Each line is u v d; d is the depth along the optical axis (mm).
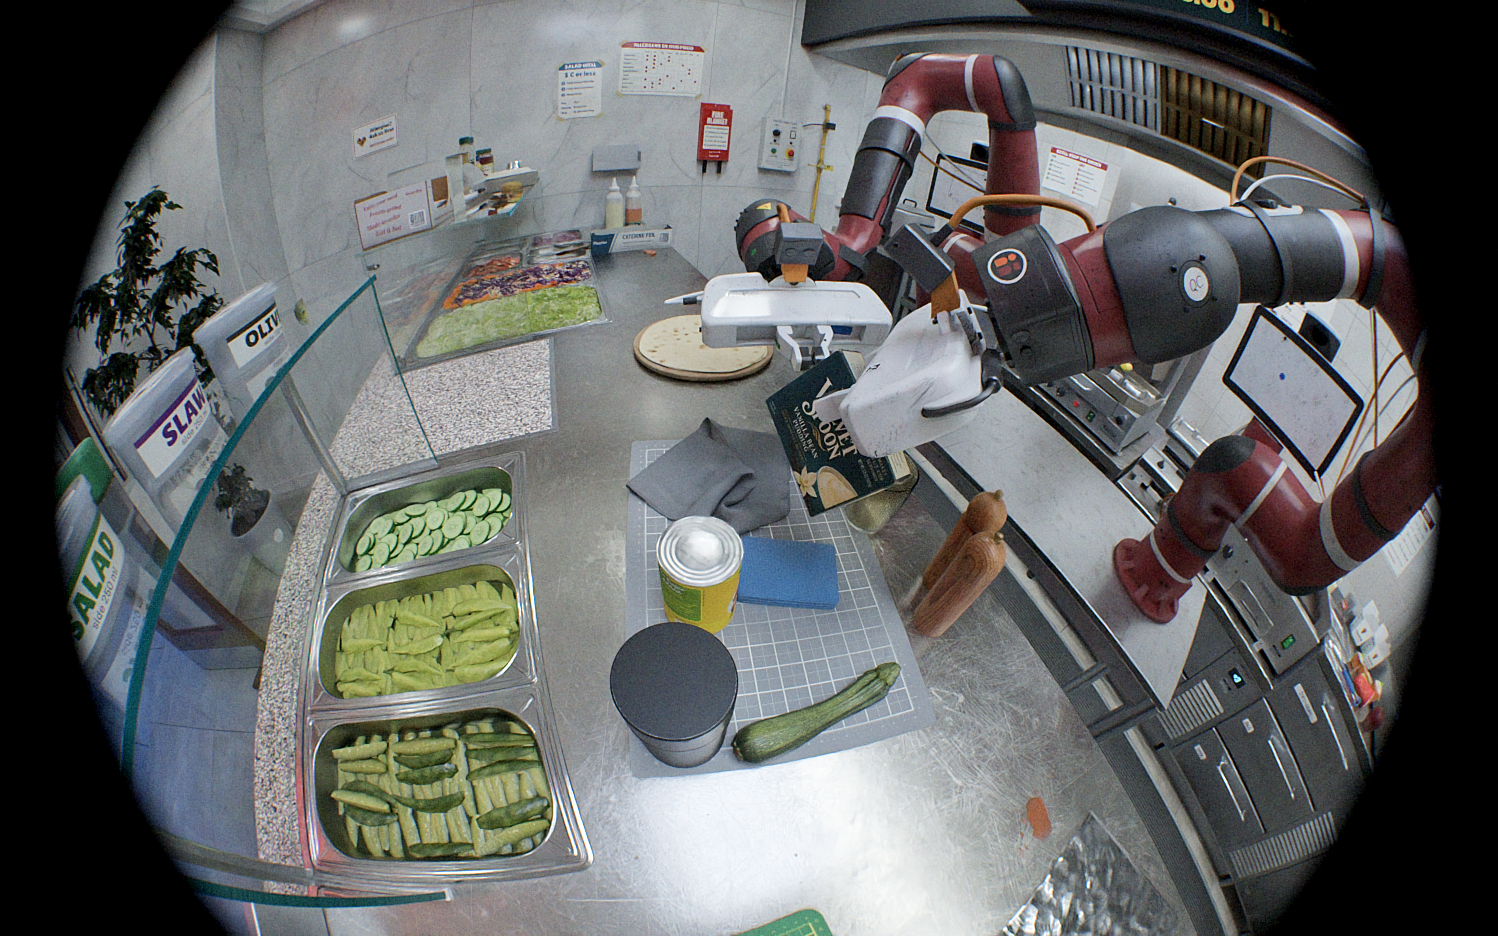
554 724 313
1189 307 123
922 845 252
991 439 831
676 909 206
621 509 515
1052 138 1301
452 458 545
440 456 544
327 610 323
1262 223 106
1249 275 137
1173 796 706
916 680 378
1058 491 727
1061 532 640
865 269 549
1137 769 854
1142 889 143
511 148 1368
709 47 1349
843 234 547
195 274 496
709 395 717
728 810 279
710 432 638
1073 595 551
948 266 214
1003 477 738
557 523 486
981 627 428
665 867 234
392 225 524
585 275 1185
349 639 324
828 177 2106
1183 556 442
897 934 187
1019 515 663
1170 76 463
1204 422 1061
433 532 477
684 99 1527
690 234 2085
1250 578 610
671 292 1083
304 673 257
